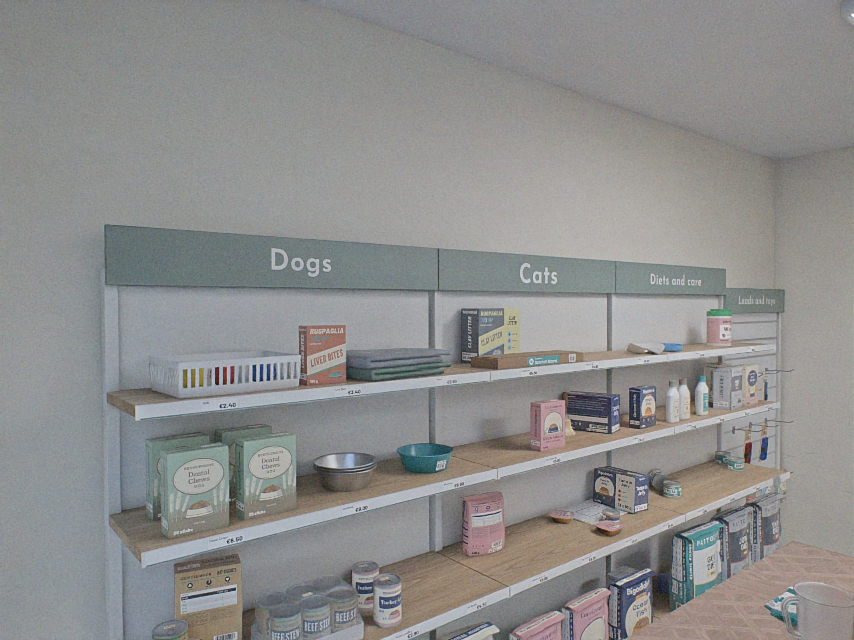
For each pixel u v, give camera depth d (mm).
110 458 1455
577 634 2063
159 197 1564
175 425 1563
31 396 1400
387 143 1998
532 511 2414
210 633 1467
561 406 2124
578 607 2063
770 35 2049
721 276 3264
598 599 2123
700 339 3206
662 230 3029
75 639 1464
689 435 3153
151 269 1488
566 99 2555
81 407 1463
